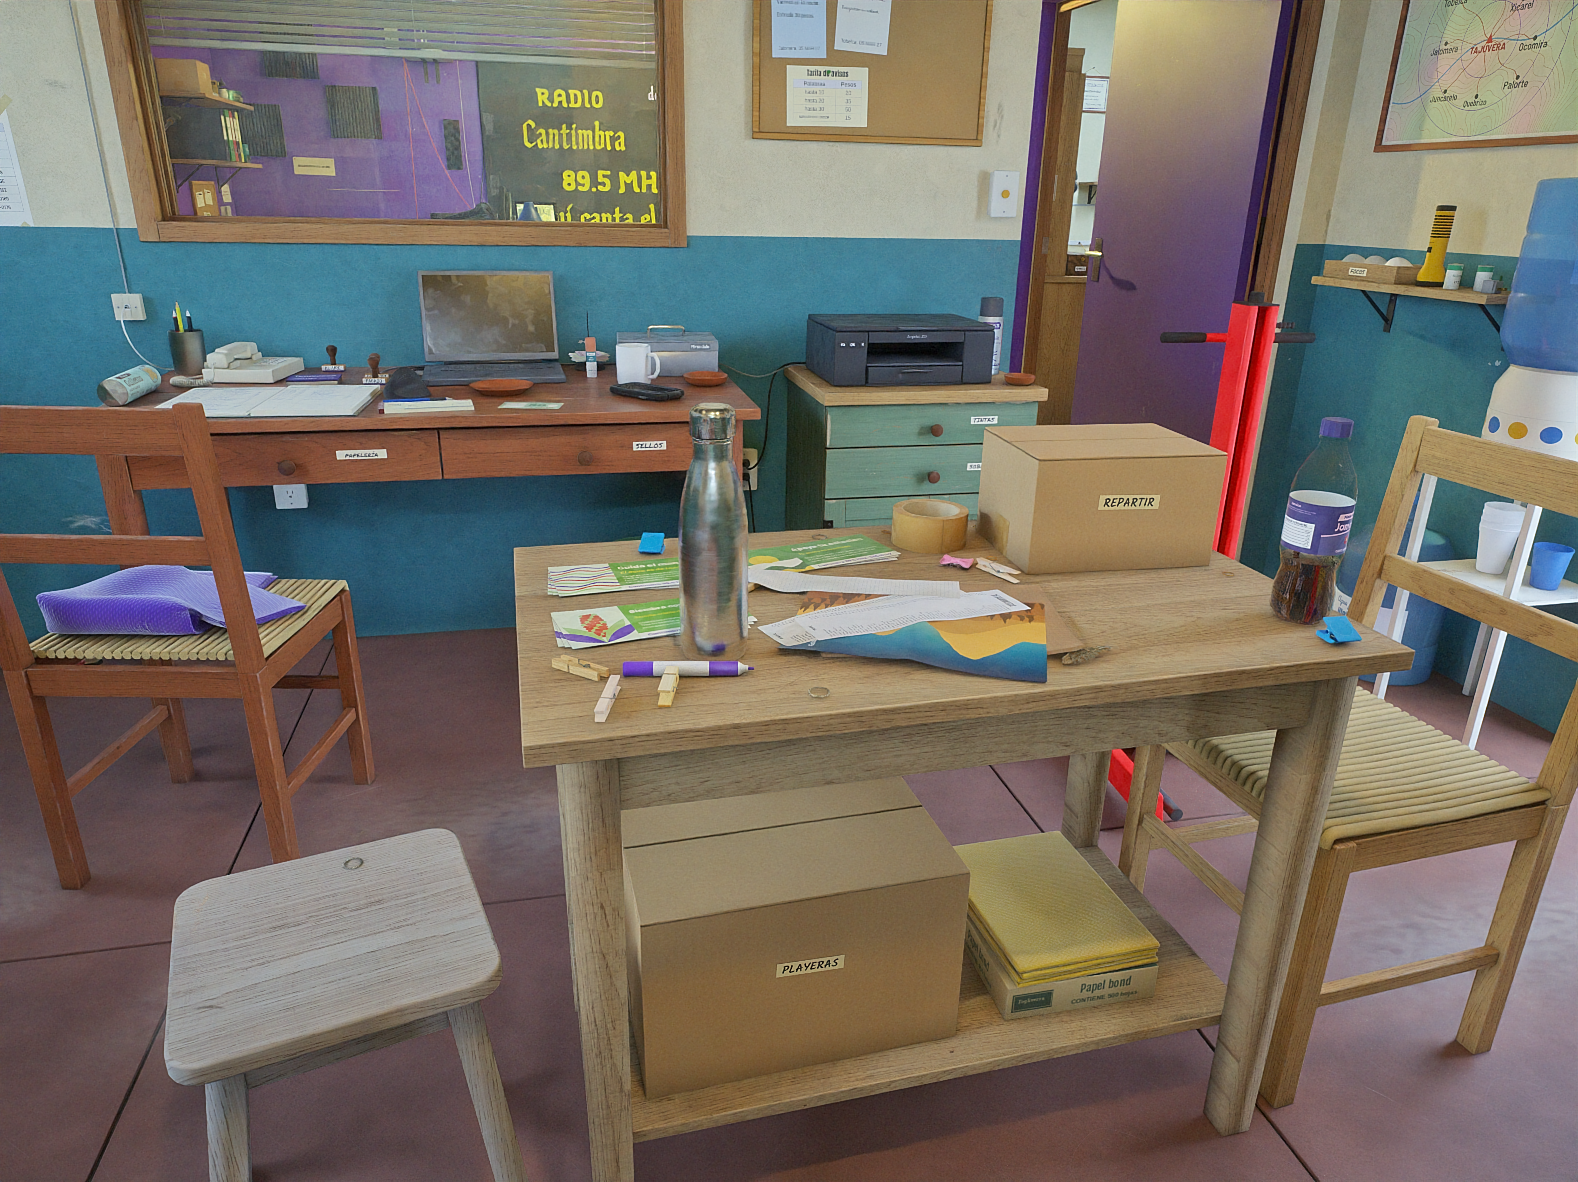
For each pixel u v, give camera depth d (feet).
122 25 7.652
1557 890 6.388
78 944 5.665
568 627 3.763
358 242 8.454
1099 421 13.505
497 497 9.451
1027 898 4.881
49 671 5.628
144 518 6.990
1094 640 3.776
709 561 3.370
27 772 7.299
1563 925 6.075
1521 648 8.549
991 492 4.772
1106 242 13.030
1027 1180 4.419
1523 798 4.583
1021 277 17.313
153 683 5.663
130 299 8.205
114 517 6.827
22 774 7.273
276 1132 4.566
